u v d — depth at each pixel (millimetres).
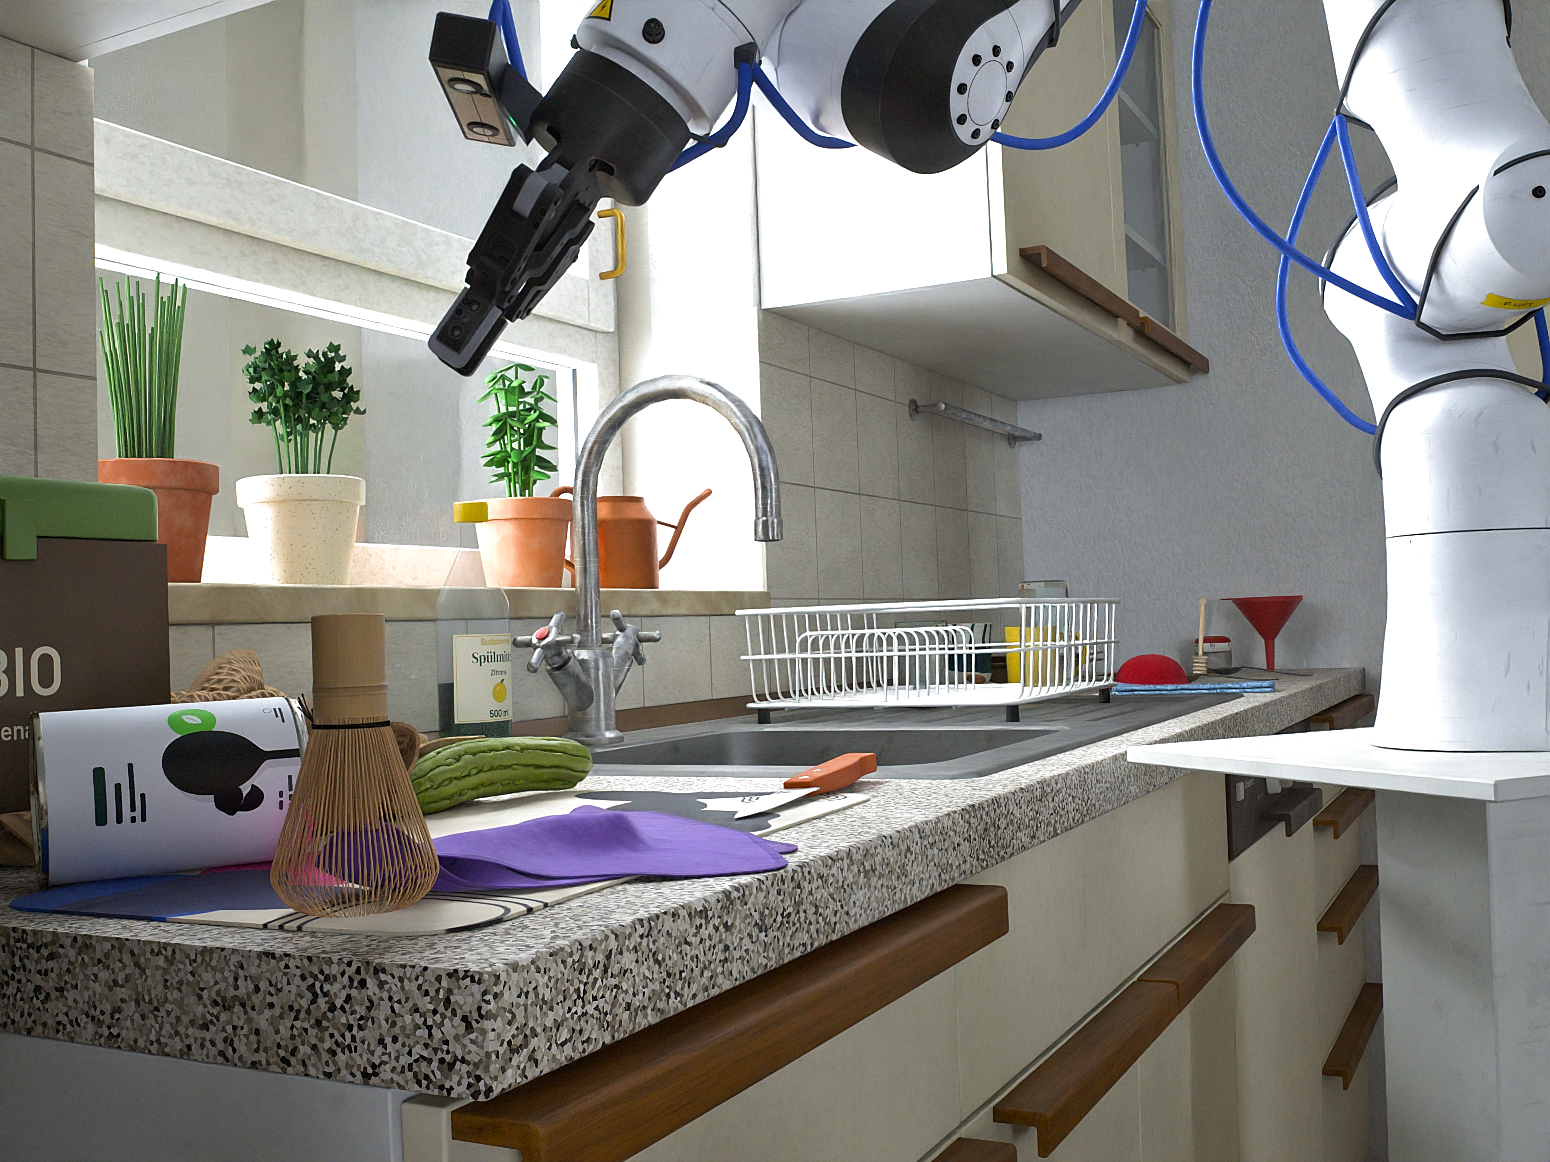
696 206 1995
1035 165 1952
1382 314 1047
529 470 1643
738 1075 572
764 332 1970
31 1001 560
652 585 1801
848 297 1922
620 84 780
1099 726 1393
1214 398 2723
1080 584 2830
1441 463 989
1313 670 2546
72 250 1042
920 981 734
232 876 666
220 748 667
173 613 1099
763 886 627
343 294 1578
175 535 1172
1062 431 2849
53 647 770
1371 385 1049
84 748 643
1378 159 2601
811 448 2078
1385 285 1033
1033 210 1934
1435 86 978
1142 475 2780
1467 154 946
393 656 1315
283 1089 502
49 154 1028
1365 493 2606
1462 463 982
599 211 1971
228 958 514
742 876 631
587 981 512
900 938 722
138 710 673
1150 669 2073
